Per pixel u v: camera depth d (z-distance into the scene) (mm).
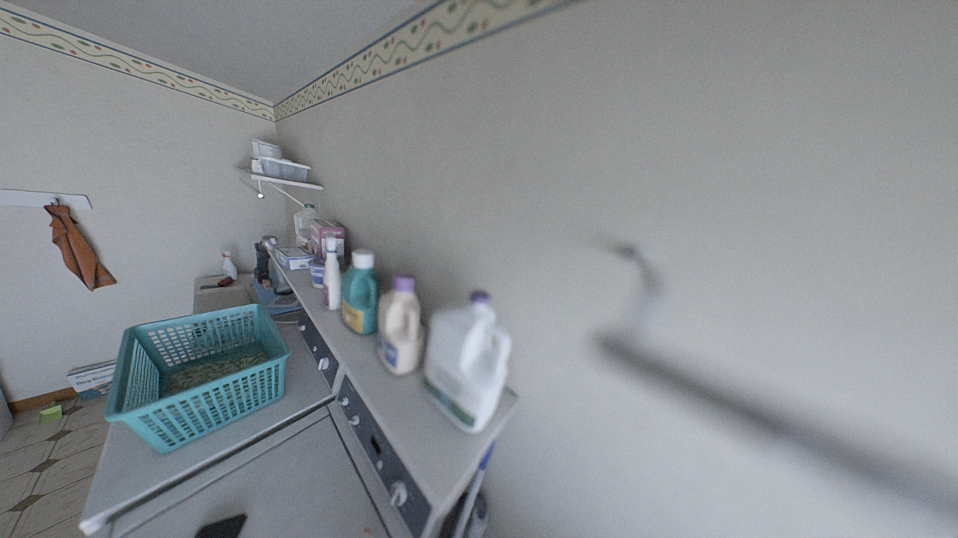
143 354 811
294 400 902
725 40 244
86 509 531
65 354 1353
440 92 539
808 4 207
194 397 774
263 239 1333
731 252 266
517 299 483
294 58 953
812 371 238
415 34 564
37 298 1224
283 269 922
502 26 411
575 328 408
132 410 557
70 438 1233
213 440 719
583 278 385
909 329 198
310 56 910
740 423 96
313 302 730
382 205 810
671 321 314
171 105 1353
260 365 764
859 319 215
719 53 249
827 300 226
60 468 1114
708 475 311
